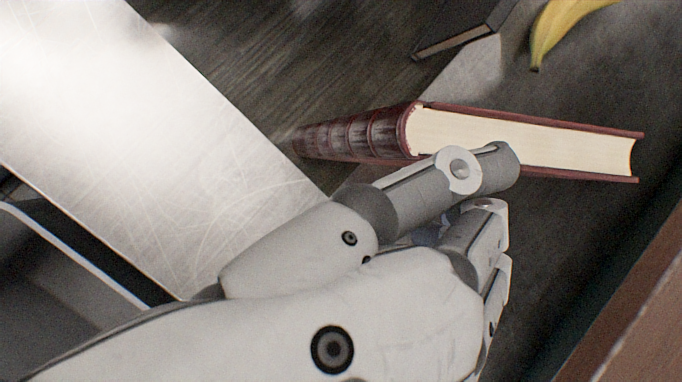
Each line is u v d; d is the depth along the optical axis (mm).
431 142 243
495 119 256
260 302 82
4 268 1113
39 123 390
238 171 446
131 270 827
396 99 494
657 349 392
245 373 72
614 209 607
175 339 73
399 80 494
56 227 711
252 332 76
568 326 579
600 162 282
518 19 540
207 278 443
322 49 464
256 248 93
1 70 379
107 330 78
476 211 129
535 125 265
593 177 277
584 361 389
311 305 83
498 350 560
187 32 422
